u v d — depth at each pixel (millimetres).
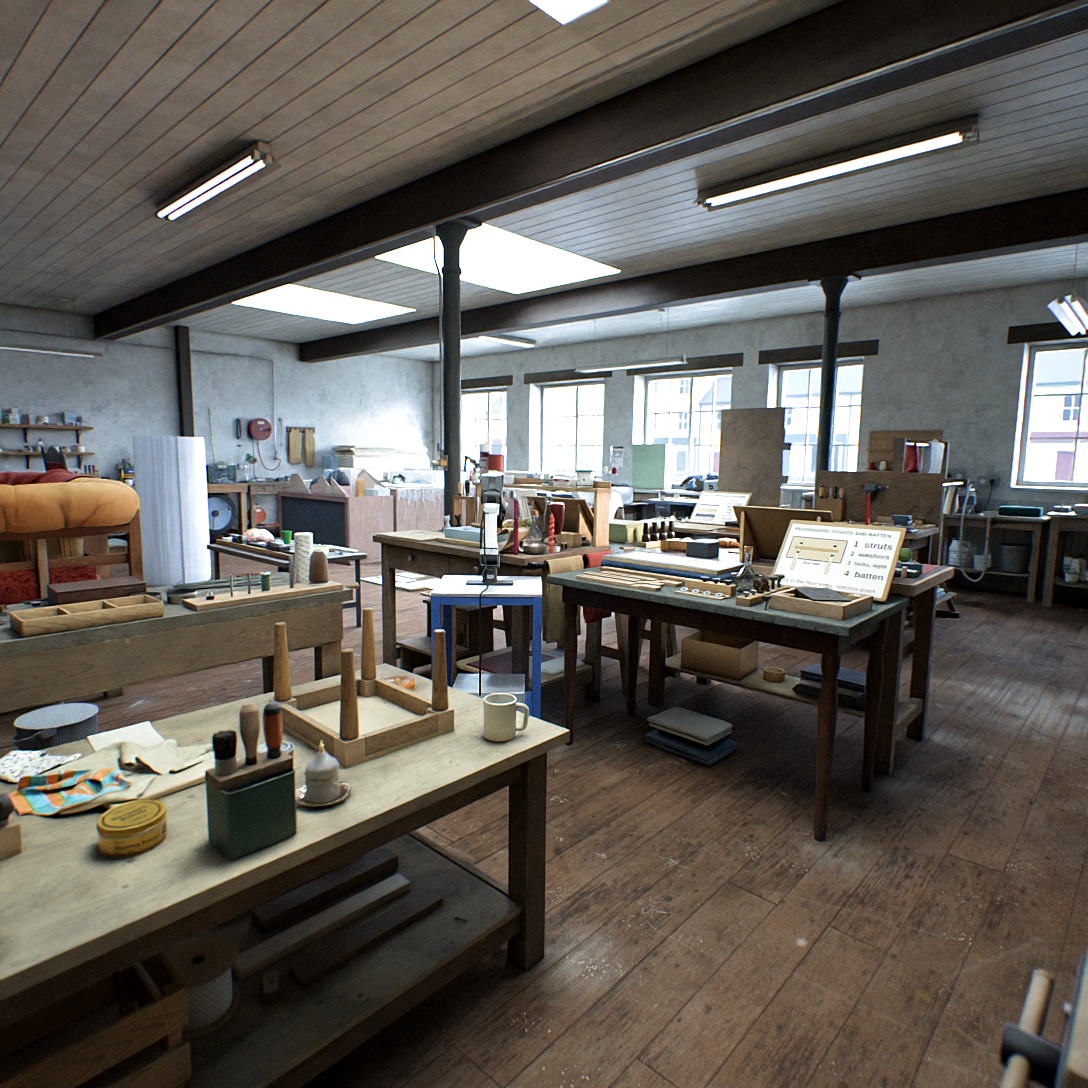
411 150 3886
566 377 10631
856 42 2548
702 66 2962
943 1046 1551
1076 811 2601
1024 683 4093
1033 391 6937
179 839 1228
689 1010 1643
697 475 9021
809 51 2662
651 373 9594
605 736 3241
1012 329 6766
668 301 6342
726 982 1732
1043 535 6669
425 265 6442
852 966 1792
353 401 11622
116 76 3155
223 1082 1246
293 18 2717
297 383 10863
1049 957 1834
